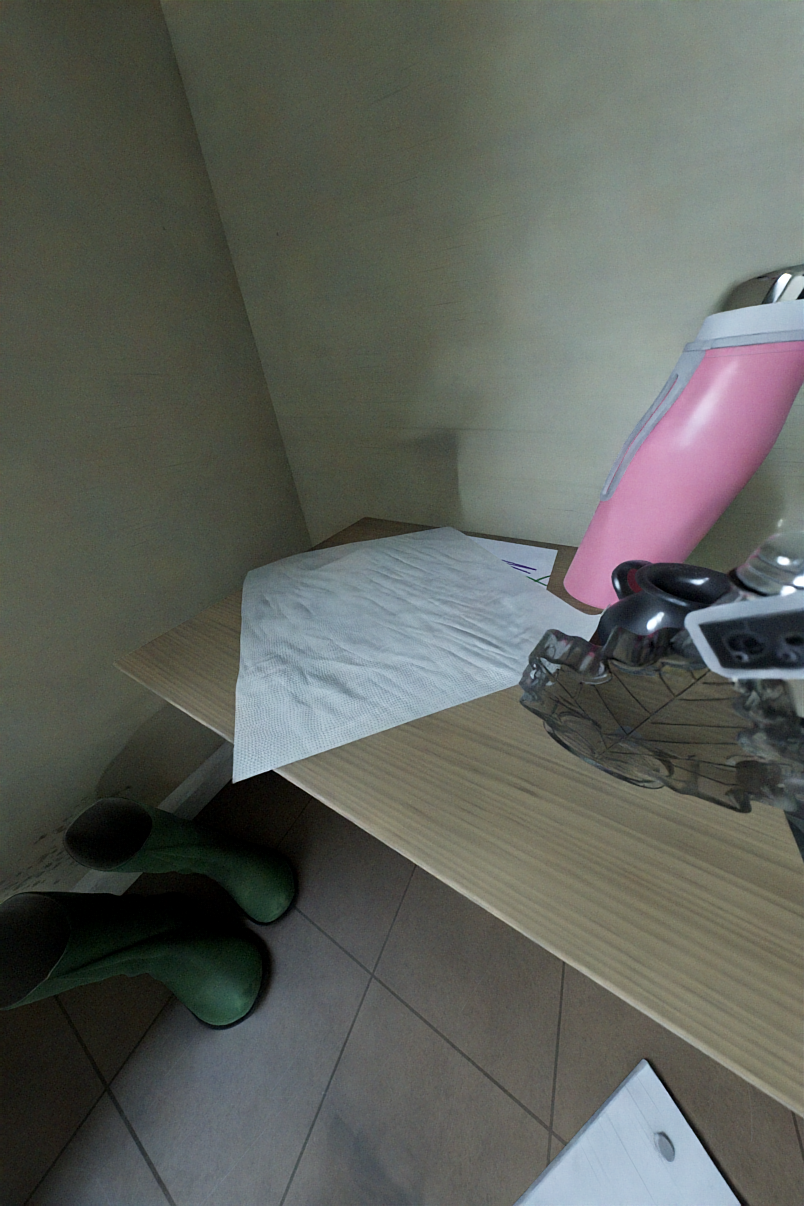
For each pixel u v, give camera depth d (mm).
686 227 256
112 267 340
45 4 259
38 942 415
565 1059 460
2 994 341
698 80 217
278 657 228
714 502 179
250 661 227
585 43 226
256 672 215
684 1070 449
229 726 185
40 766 443
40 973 390
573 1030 480
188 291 404
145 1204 387
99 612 441
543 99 248
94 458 381
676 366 167
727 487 173
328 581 319
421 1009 501
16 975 370
